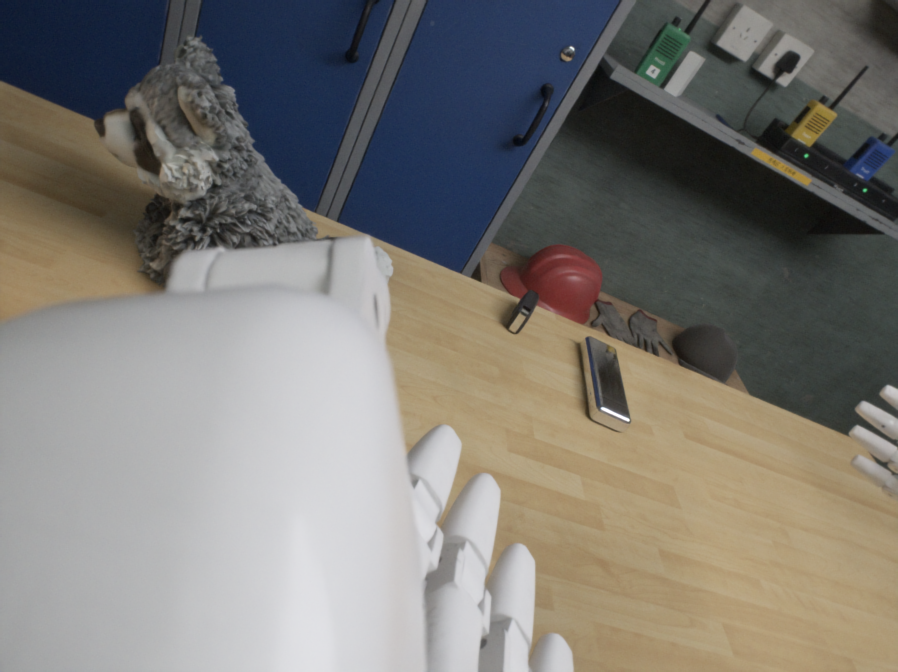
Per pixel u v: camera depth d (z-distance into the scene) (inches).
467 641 4.30
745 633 22.92
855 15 50.44
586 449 26.85
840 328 71.27
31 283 19.64
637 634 20.49
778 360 74.47
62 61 36.50
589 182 59.92
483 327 30.40
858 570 29.82
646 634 20.67
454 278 32.71
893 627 27.63
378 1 34.29
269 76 36.97
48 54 36.26
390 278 29.77
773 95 54.55
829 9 50.17
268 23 35.12
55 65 36.65
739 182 59.83
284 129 39.03
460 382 26.22
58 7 34.66
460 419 24.43
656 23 50.91
